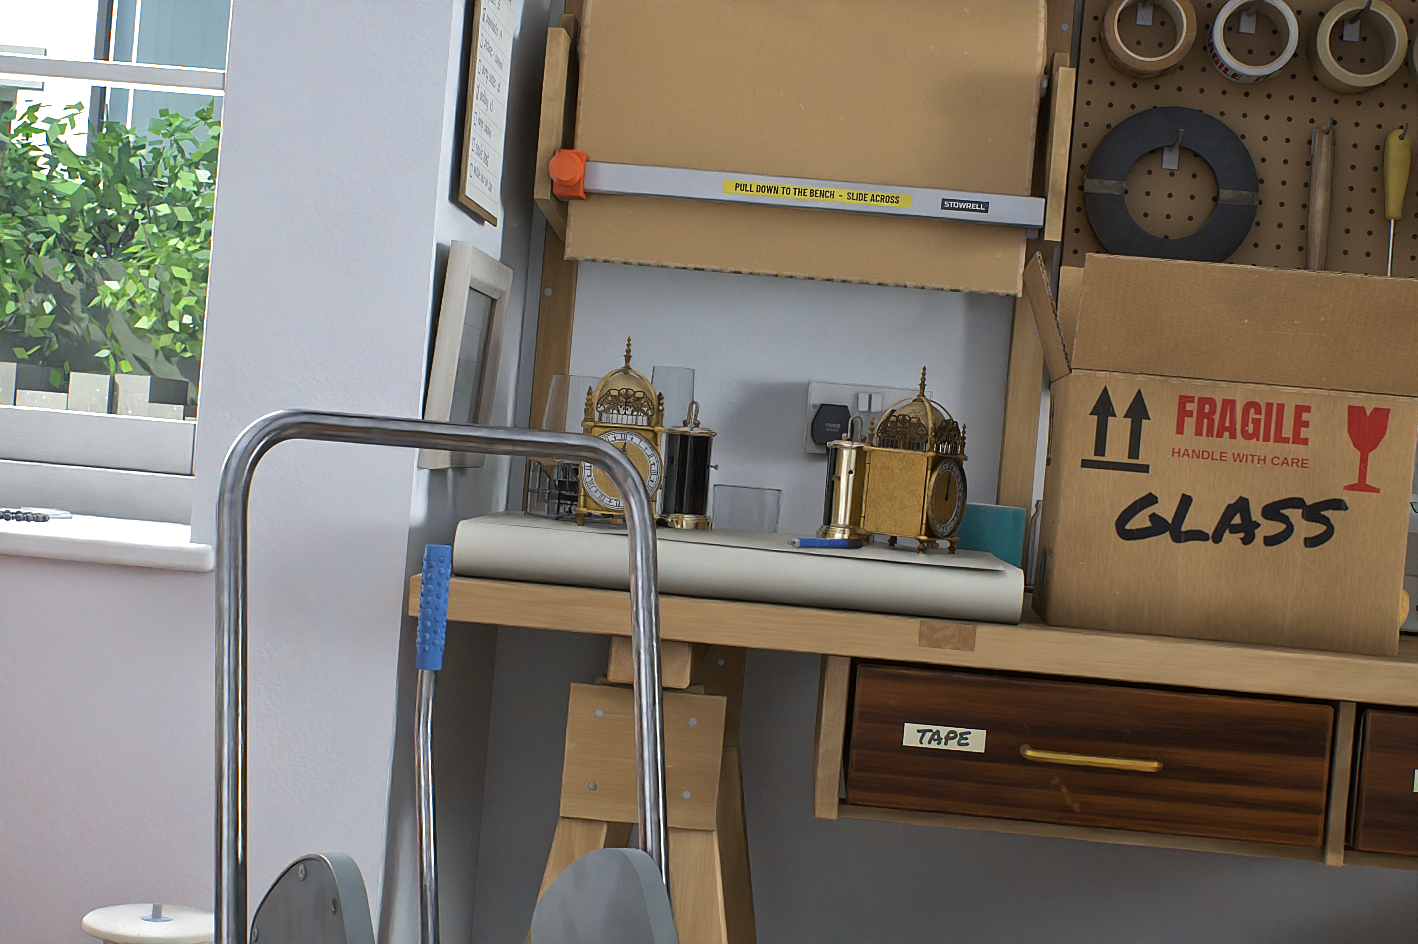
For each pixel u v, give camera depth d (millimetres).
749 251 2397
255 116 2026
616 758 1979
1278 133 2595
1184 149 2600
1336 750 1918
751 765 2663
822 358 2655
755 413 2659
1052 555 2011
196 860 2034
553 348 2639
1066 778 1916
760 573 1948
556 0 2665
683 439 2185
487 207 2221
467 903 2618
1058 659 1914
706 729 1976
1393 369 1954
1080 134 2605
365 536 2025
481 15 2088
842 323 2653
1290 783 1908
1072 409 1990
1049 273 2612
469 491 2362
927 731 1920
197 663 2033
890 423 2141
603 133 2403
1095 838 1944
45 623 2039
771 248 2396
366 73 2021
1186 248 2567
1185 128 2573
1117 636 1931
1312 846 1909
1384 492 1969
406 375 2022
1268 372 1970
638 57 2401
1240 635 1979
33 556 2014
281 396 2027
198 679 2033
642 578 1648
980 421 2647
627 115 2402
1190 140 2572
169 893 2036
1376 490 1970
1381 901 2632
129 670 2036
